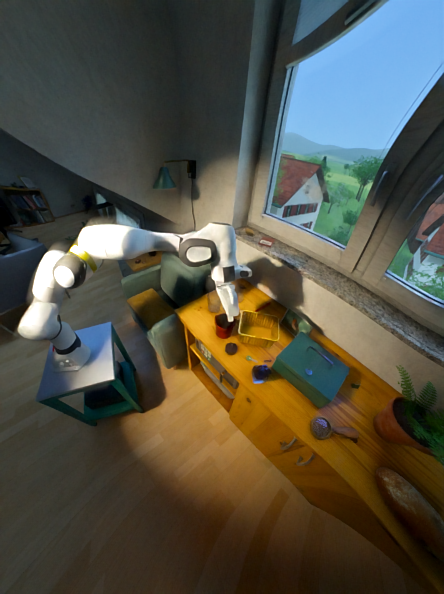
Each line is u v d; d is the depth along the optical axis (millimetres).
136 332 1664
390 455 491
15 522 764
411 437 440
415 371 584
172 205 1310
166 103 847
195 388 1349
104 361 839
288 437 648
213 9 599
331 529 793
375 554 777
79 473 849
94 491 808
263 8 532
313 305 869
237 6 546
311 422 566
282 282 957
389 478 424
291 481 858
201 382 1312
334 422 573
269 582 694
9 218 2222
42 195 3330
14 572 706
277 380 693
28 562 712
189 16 669
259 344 809
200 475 922
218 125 782
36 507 781
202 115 815
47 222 3645
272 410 606
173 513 780
